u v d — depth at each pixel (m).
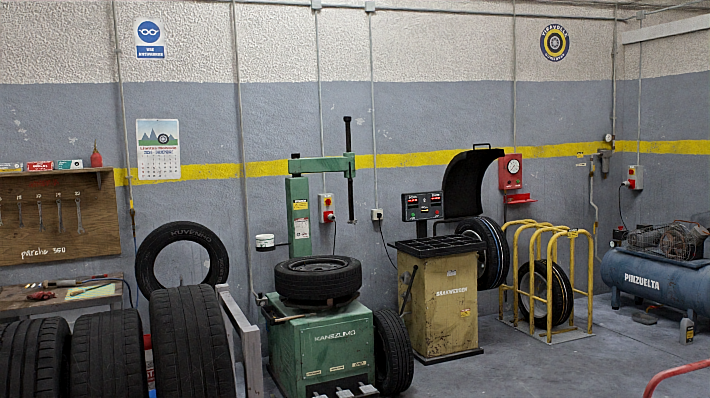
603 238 5.937
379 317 3.824
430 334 4.378
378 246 4.955
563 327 5.036
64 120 3.939
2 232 3.847
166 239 3.712
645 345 4.592
